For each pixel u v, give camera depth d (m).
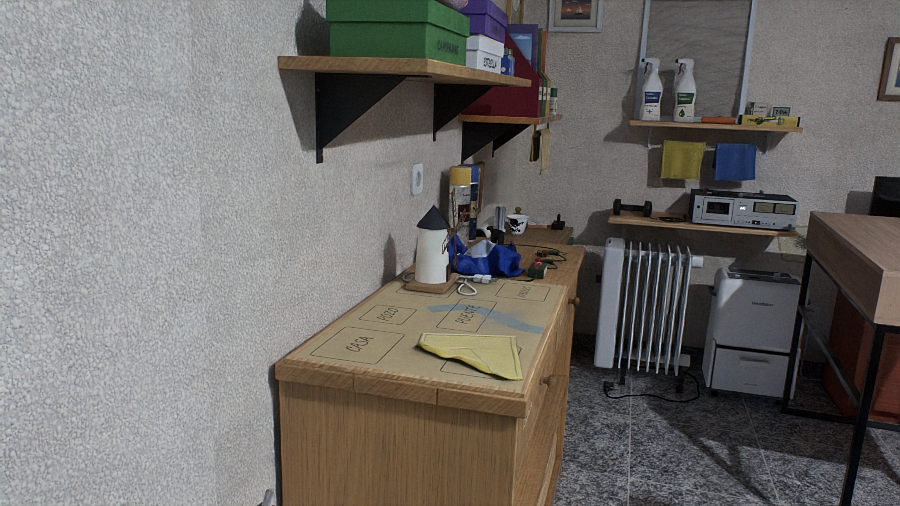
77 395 0.652
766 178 2.943
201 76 0.860
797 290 2.625
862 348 2.572
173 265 0.773
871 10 2.699
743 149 2.832
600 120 3.078
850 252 1.925
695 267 2.804
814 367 3.054
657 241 3.130
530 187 3.235
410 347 1.150
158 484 0.784
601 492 2.108
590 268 3.244
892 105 2.753
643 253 2.843
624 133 3.062
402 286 1.514
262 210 1.034
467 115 2.096
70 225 0.624
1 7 0.537
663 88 2.975
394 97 1.545
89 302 0.656
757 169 2.945
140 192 0.710
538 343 1.189
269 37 1.007
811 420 2.642
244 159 0.973
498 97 2.067
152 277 0.740
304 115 1.135
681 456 2.339
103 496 0.699
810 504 2.082
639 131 3.042
